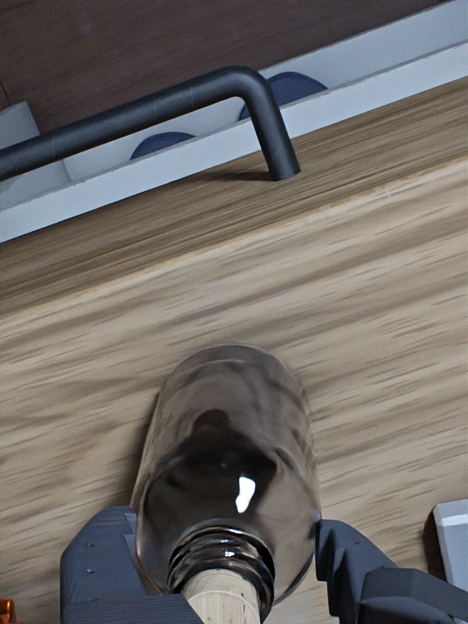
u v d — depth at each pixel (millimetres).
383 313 292
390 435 302
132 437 304
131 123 376
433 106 407
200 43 1057
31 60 1066
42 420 303
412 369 296
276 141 376
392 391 298
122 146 1008
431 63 703
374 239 286
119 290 292
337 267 289
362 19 1046
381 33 973
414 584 172
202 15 1049
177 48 1058
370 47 977
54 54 1064
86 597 190
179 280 291
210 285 291
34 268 390
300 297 291
